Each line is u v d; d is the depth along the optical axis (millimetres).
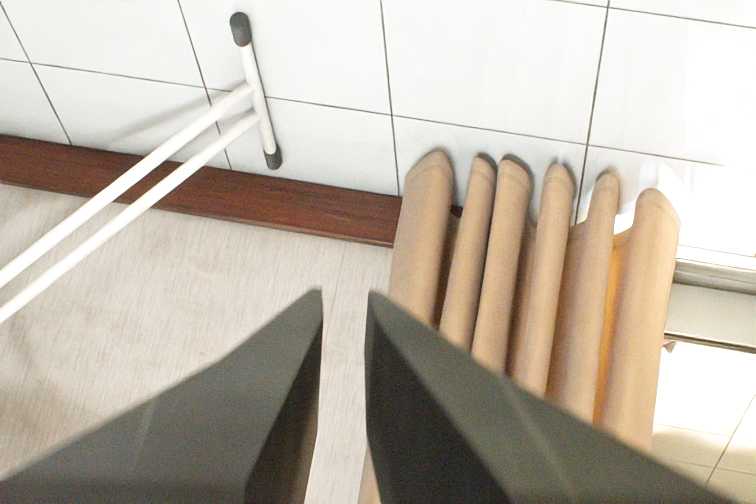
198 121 1743
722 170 1737
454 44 1620
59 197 2057
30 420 1888
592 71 1606
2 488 101
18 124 2064
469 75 1672
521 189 1793
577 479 110
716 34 1488
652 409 1694
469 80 1682
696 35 1498
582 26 1531
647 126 1685
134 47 1787
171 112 1924
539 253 1720
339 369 1891
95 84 1899
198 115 1915
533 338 1658
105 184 2044
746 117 1618
